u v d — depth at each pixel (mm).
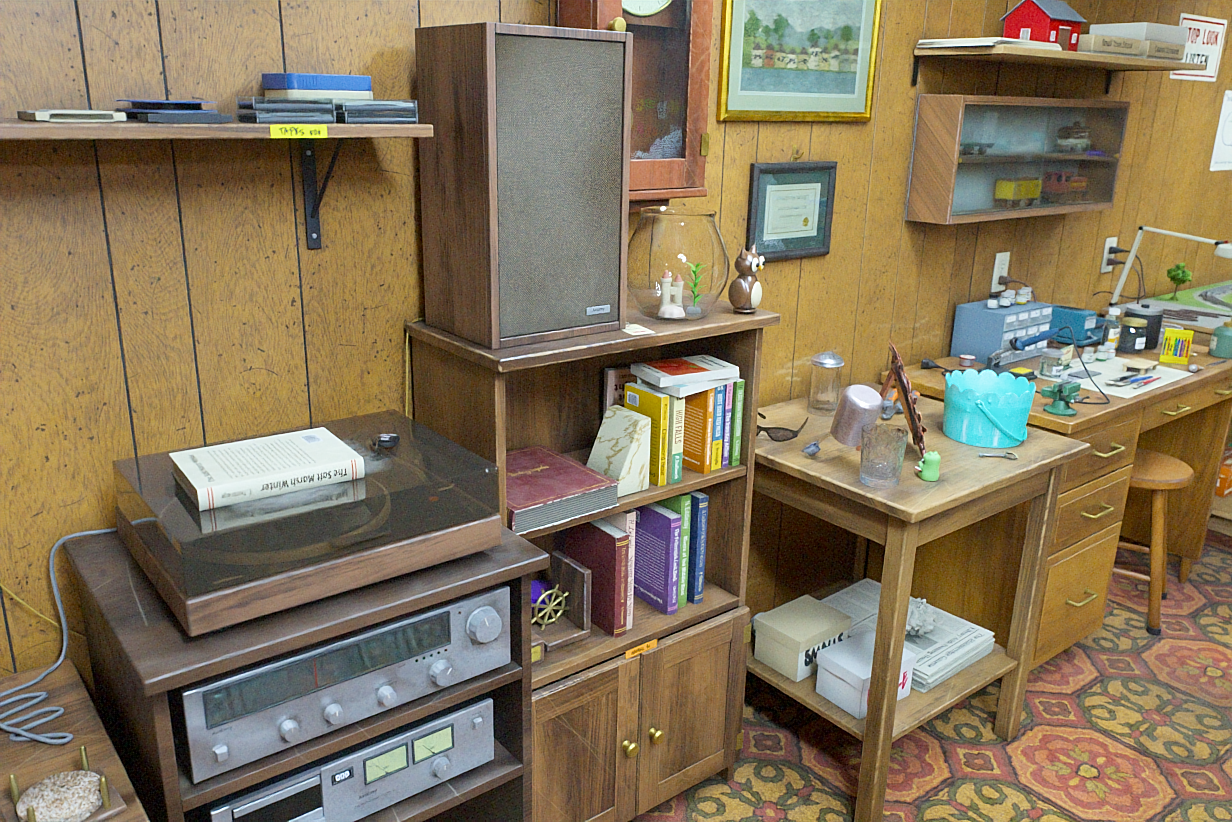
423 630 1368
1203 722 2436
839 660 2085
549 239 1557
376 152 1622
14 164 1313
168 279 1470
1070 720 2432
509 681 1485
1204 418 3016
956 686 2179
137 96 1384
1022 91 2747
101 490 1485
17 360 1373
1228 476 3259
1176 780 2222
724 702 2068
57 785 1175
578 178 1563
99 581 1321
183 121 1226
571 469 1796
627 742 1896
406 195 1674
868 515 1891
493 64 1417
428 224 1630
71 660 1475
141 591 1297
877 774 1981
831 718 2065
